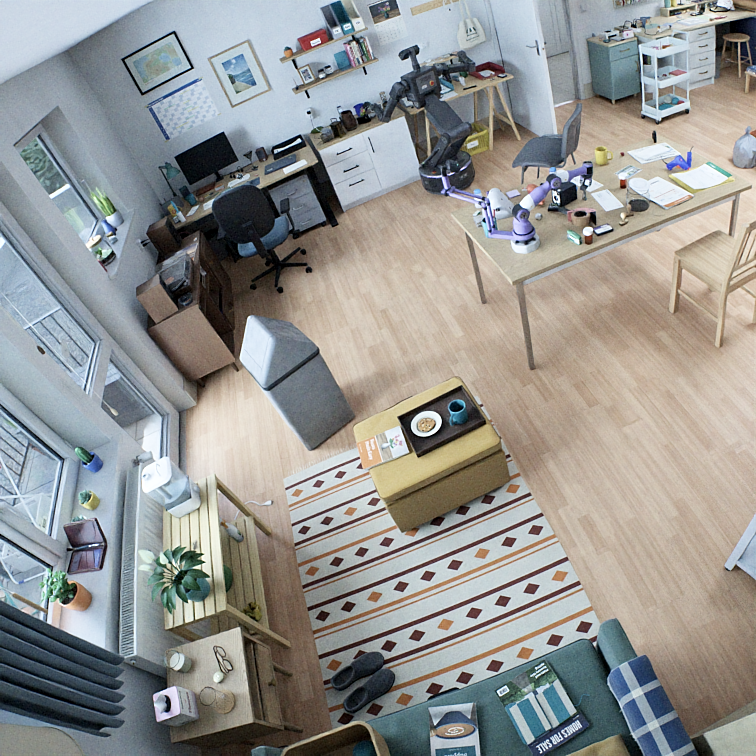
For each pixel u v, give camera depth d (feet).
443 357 11.107
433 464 7.752
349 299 13.540
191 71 14.002
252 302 15.028
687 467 7.739
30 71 9.732
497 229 9.142
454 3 14.320
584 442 8.708
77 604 6.083
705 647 5.997
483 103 16.945
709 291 9.844
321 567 8.801
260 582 8.090
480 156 16.599
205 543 7.366
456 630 7.382
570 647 5.491
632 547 7.279
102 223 11.972
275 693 6.550
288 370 9.197
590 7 15.051
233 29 13.472
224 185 15.826
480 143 16.541
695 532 7.049
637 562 7.109
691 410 8.343
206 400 12.792
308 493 9.923
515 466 8.862
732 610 6.149
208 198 15.535
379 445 8.247
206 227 17.695
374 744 4.771
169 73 13.828
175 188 16.422
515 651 6.900
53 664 4.267
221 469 11.094
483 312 11.607
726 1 14.150
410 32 14.739
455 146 14.880
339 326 12.938
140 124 14.653
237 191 12.468
